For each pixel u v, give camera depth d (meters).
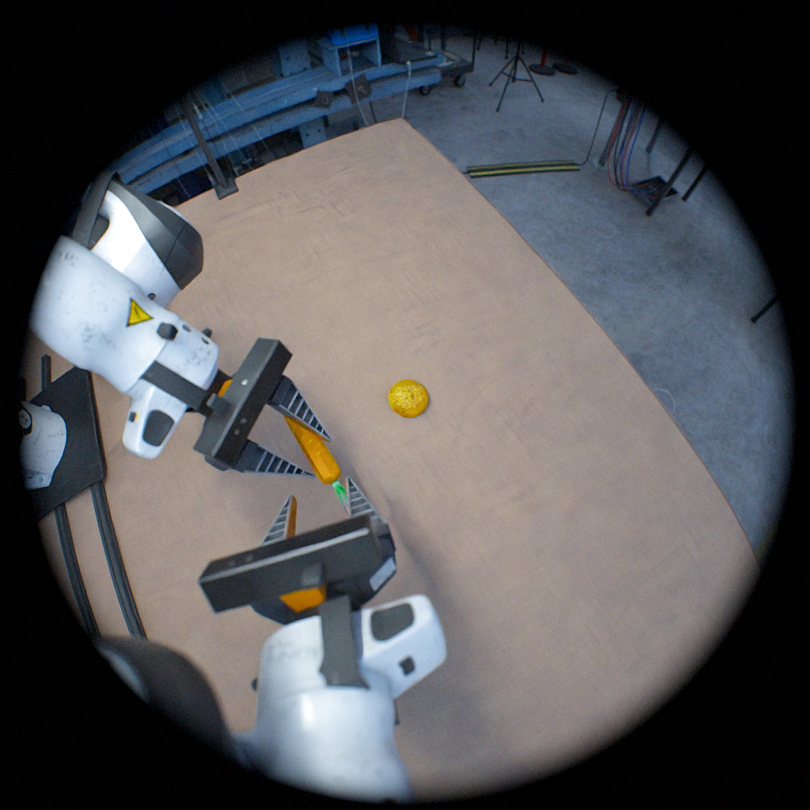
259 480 0.594
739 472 1.401
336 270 0.740
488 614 0.514
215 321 0.708
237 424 0.293
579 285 1.755
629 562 0.529
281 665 0.187
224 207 0.829
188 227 0.319
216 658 0.498
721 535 0.533
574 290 1.745
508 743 0.447
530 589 0.524
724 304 1.707
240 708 0.472
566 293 0.704
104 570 0.544
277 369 0.323
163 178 1.549
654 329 1.658
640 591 0.513
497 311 0.693
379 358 0.666
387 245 0.760
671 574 0.518
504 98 2.395
